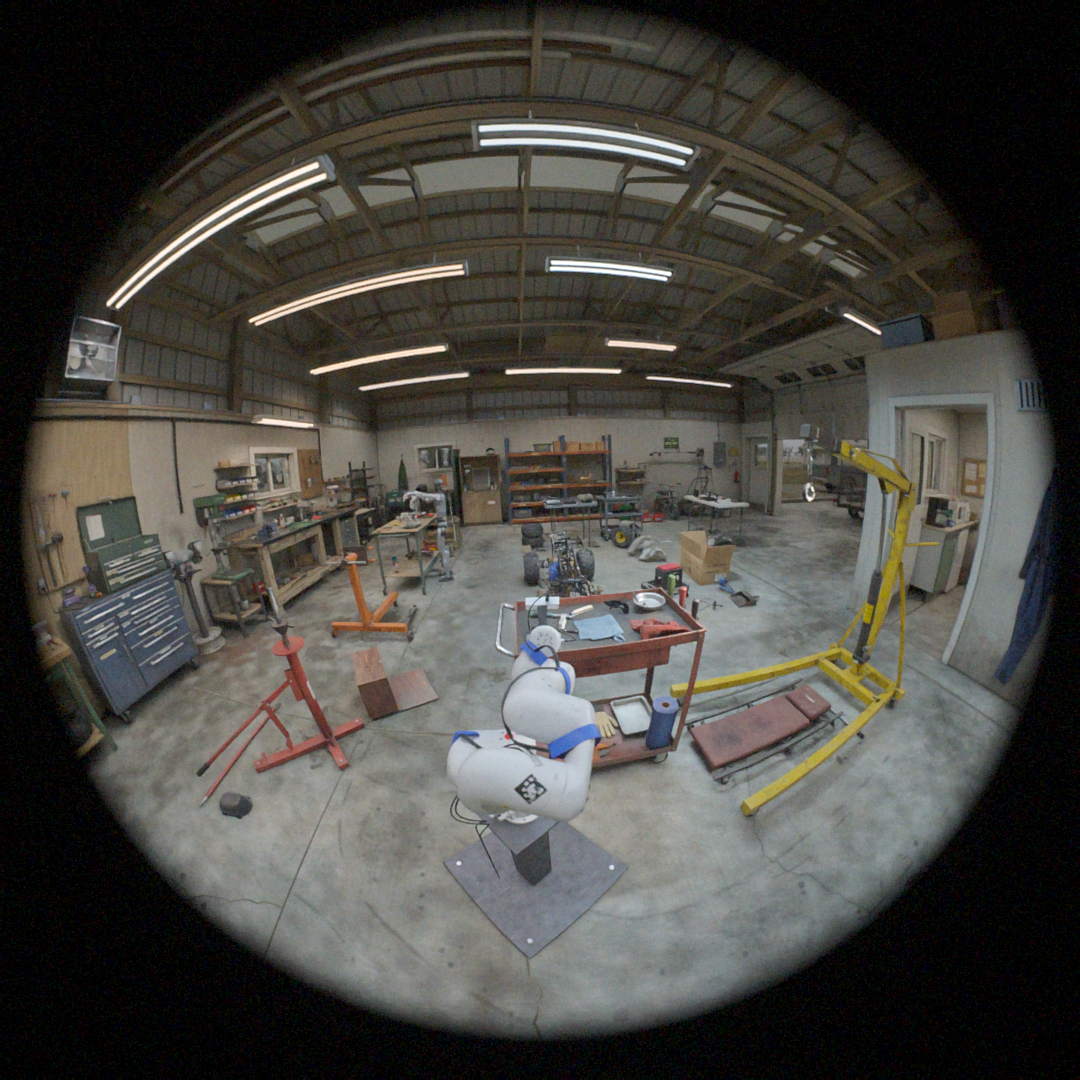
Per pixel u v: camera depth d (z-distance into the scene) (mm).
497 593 3583
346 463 5719
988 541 804
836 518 6077
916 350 1213
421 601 3387
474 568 4456
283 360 3663
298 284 2268
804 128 784
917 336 1235
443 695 1896
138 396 1263
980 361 656
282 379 3722
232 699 1446
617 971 326
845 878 344
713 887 572
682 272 4227
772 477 6646
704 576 3379
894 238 1484
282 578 3158
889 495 1777
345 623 2512
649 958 355
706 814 918
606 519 5421
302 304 2118
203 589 2141
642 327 4243
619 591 3463
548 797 301
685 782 1122
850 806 639
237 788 820
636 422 7575
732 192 2294
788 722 1218
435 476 7480
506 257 4011
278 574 3383
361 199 1380
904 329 1345
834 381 4260
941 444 2006
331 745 1293
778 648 2010
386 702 1635
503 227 3409
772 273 3784
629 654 1071
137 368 1244
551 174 2575
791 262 3381
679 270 4190
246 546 2590
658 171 2351
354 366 5979
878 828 452
